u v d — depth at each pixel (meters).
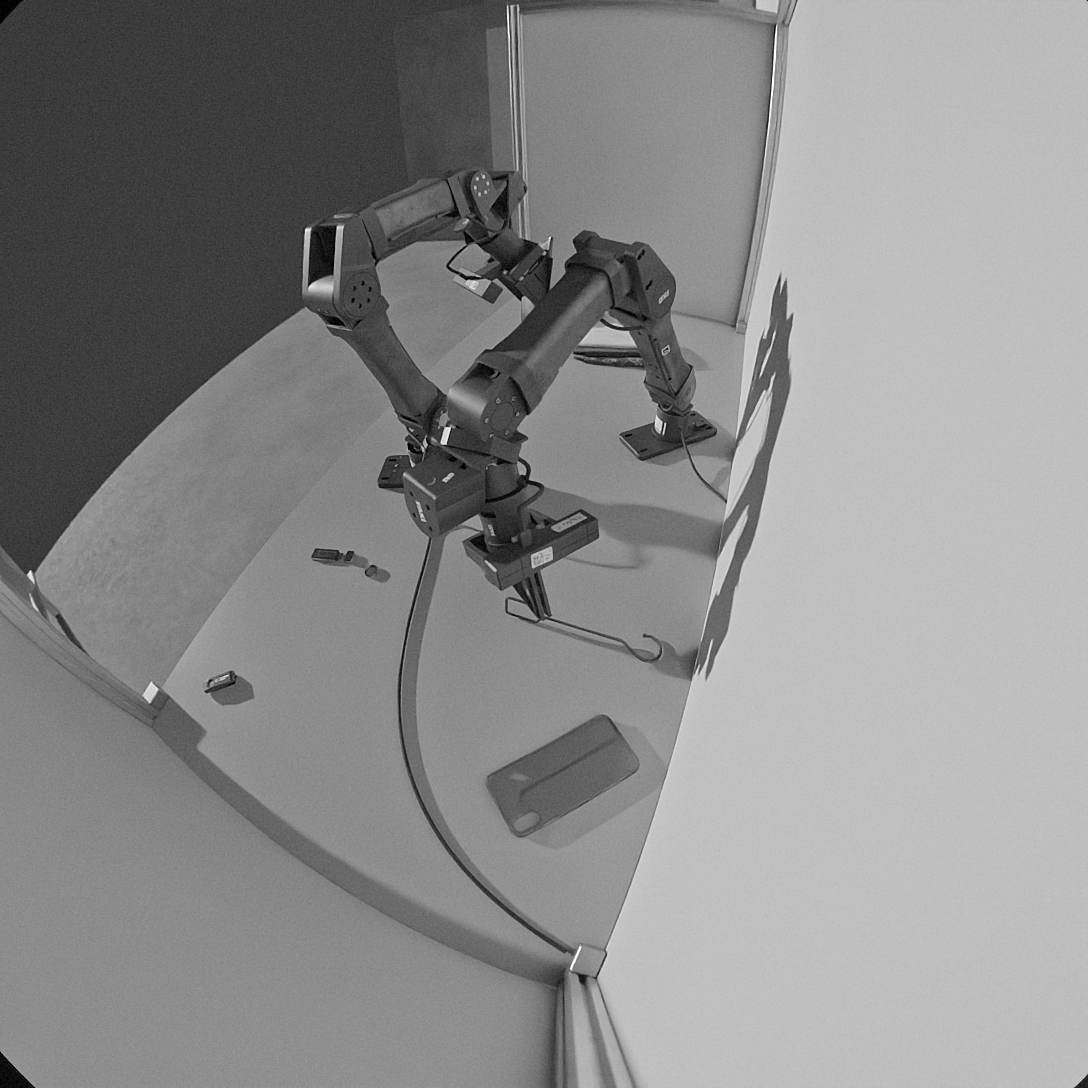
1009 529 0.066
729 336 1.141
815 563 0.207
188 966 0.092
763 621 0.283
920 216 0.113
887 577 0.125
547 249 0.702
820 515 0.217
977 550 0.078
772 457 0.401
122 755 0.276
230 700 0.514
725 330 1.166
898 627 0.110
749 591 0.358
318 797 0.445
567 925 0.365
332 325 0.501
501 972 0.321
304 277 0.454
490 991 0.256
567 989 0.258
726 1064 0.069
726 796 0.224
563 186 1.062
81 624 1.393
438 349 2.676
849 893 0.078
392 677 0.550
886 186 0.145
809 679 0.170
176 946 0.099
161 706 0.491
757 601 0.318
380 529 0.709
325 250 0.449
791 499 0.291
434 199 0.488
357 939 0.253
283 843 0.403
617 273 0.430
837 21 0.167
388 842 0.419
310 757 0.476
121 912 0.090
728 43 0.607
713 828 0.221
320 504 0.749
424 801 0.452
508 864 0.410
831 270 0.261
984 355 0.080
